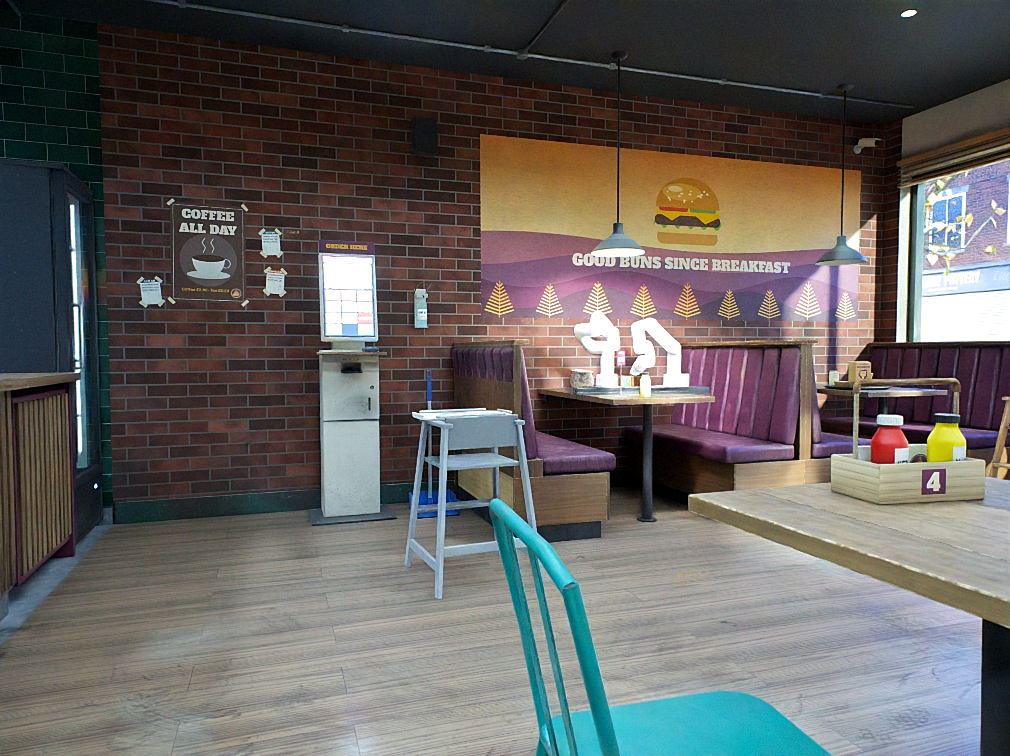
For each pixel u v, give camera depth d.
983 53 4.454
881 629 2.536
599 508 3.732
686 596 2.868
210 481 4.276
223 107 4.214
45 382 2.940
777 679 2.150
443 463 2.886
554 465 3.640
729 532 3.873
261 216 4.306
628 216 5.108
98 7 3.814
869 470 1.227
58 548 3.284
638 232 5.140
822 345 5.721
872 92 5.092
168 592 2.946
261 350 4.338
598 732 0.718
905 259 5.752
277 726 1.890
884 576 0.896
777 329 5.572
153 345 4.145
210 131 4.196
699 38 4.187
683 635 2.477
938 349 5.291
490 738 1.825
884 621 2.610
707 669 2.215
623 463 5.181
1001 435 4.462
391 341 4.593
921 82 4.916
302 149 4.367
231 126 4.232
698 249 5.309
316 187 4.402
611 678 2.154
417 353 4.651
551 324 4.951
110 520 4.108
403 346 4.619
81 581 3.099
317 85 4.380
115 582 3.080
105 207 4.038
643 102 5.109
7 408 2.647
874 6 3.827
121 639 2.471
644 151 5.128
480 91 4.715
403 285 4.603
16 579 2.769
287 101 4.327
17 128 3.889
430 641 2.431
